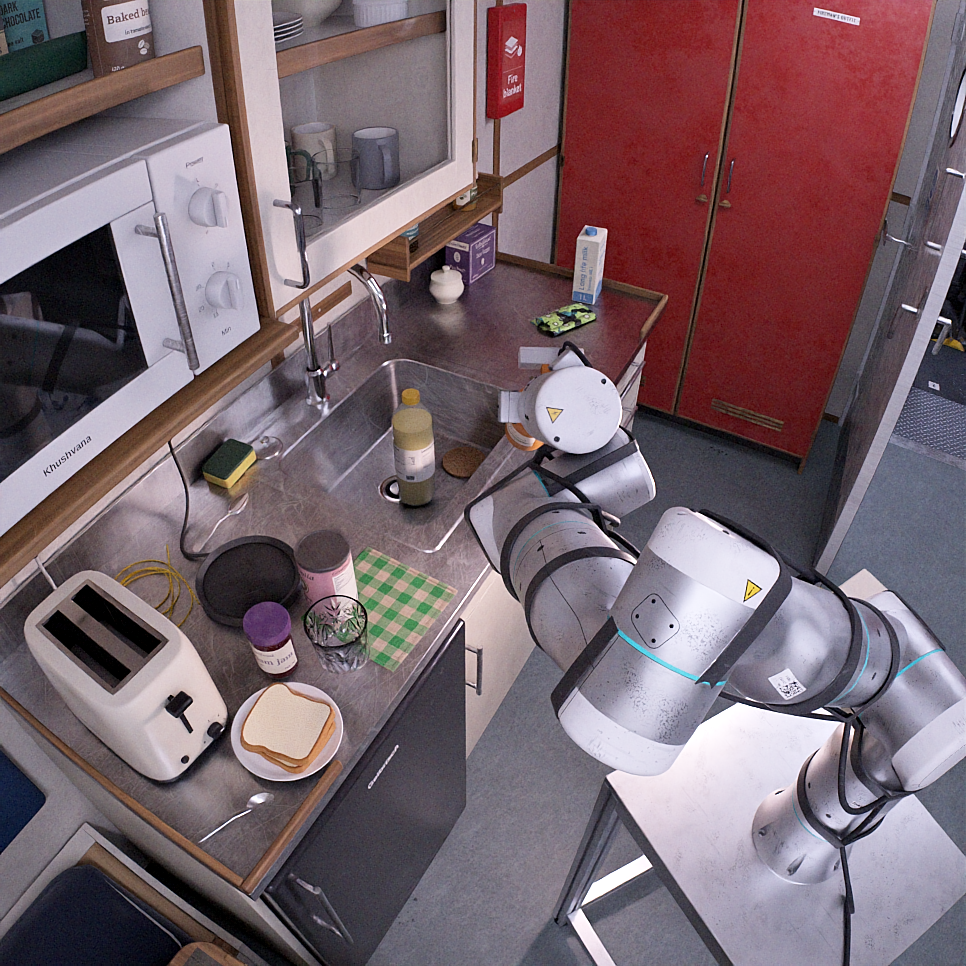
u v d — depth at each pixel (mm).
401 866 1412
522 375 1639
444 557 1245
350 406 1597
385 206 1053
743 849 925
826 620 521
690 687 470
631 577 510
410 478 1515
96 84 586
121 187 596
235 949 1175
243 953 1202
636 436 2924
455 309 1855
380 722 1025
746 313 2463
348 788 1004
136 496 1248
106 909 1147
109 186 584
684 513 495
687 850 930
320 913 1068
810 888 872
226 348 808
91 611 966
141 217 631
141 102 768
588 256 1794
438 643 1138
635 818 971
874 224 2038
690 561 468
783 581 468
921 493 2681
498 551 804
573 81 2243
